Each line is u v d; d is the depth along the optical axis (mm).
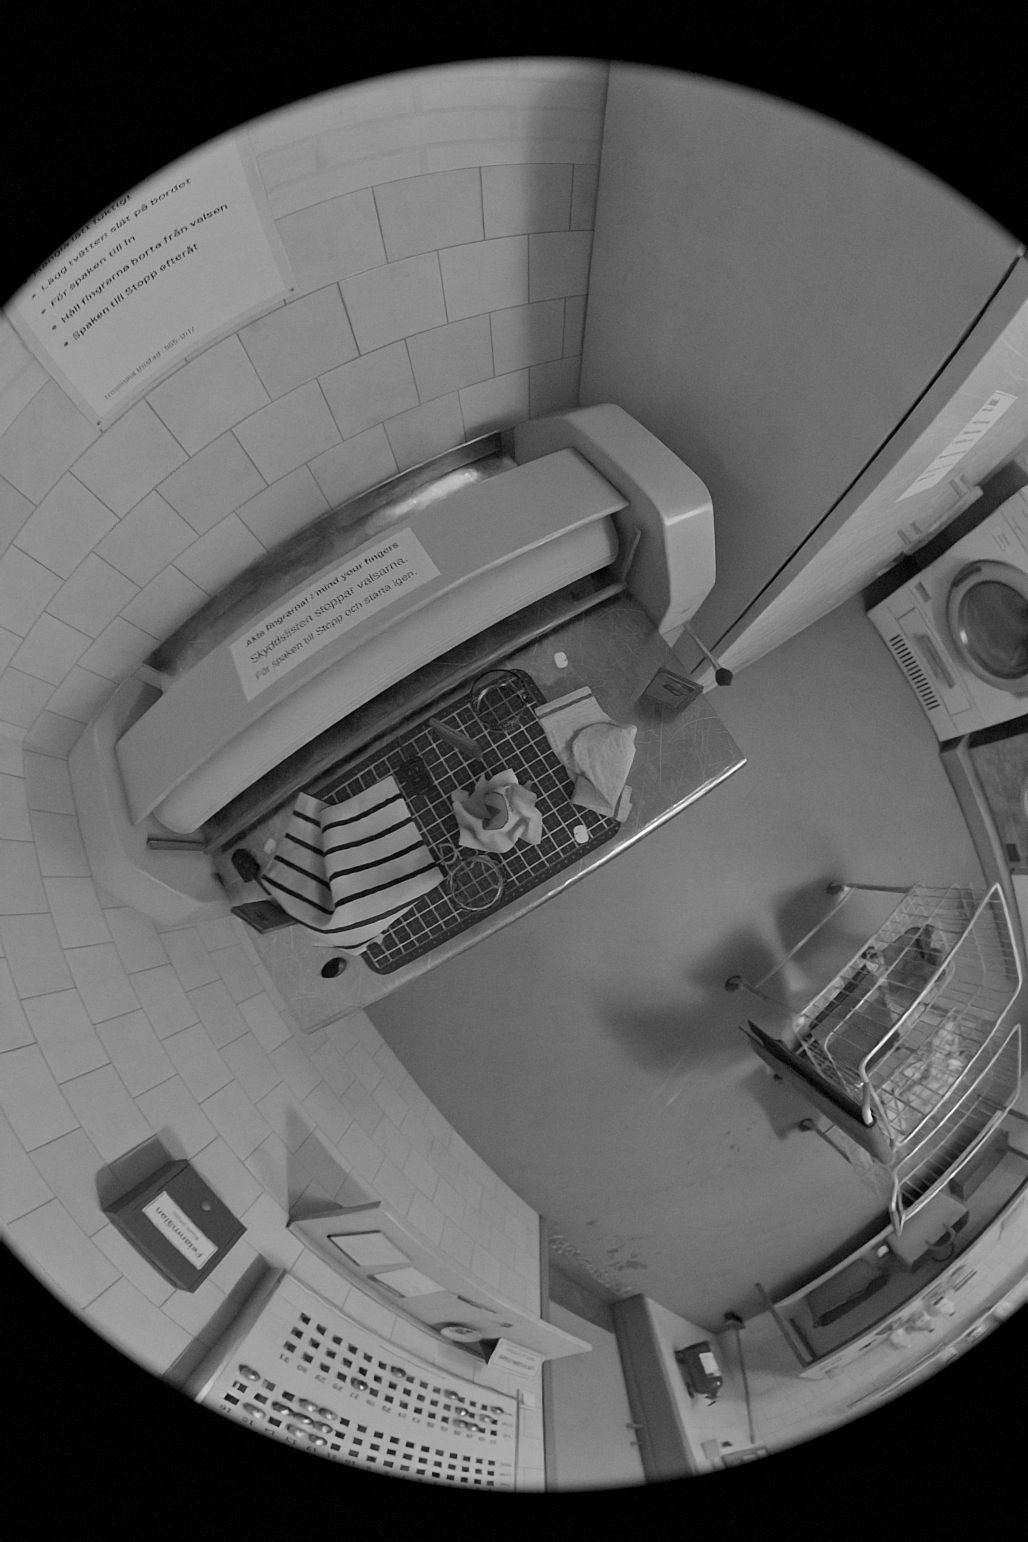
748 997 1459
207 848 603
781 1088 1391
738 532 648
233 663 500
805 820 1564
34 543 276
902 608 1481
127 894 449
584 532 588
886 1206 1201
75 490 283
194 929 872
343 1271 453
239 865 618
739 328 342
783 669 1657
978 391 175
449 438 709
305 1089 877
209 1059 657
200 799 542
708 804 1568
